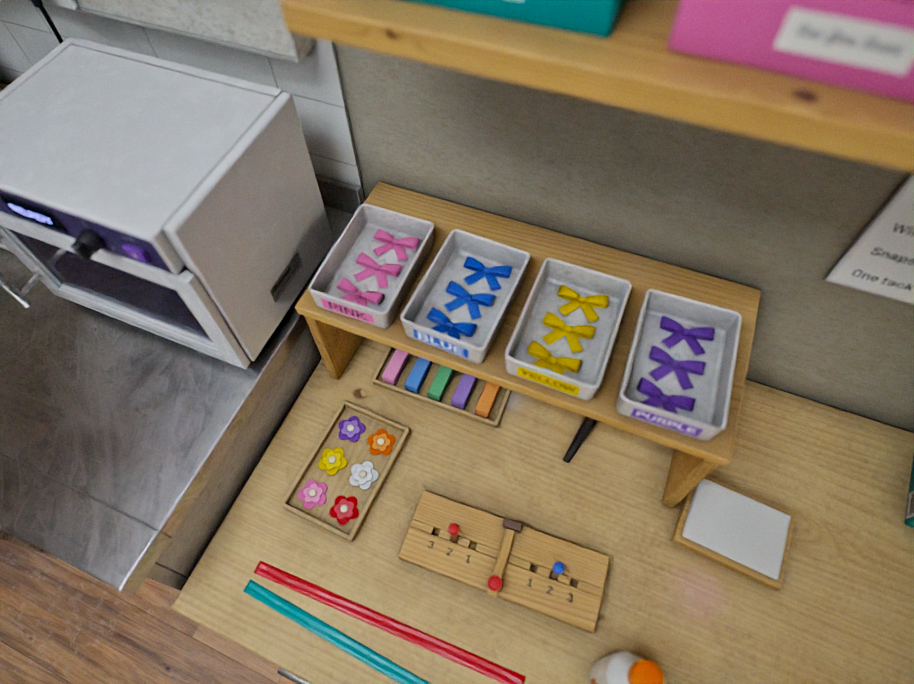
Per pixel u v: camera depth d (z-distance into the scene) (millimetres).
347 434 862
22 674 1413
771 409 865
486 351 686
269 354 811
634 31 399
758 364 860
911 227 591
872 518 778
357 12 425
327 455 846
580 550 752
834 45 342
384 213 788
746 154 607
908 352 729
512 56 396
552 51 391
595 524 788
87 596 1500
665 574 752
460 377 909
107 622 1466
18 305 874
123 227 575
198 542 784
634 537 778
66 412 777
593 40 395
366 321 724
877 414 843
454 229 812
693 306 691
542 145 702
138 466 733
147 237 568
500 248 748
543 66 393
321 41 702
